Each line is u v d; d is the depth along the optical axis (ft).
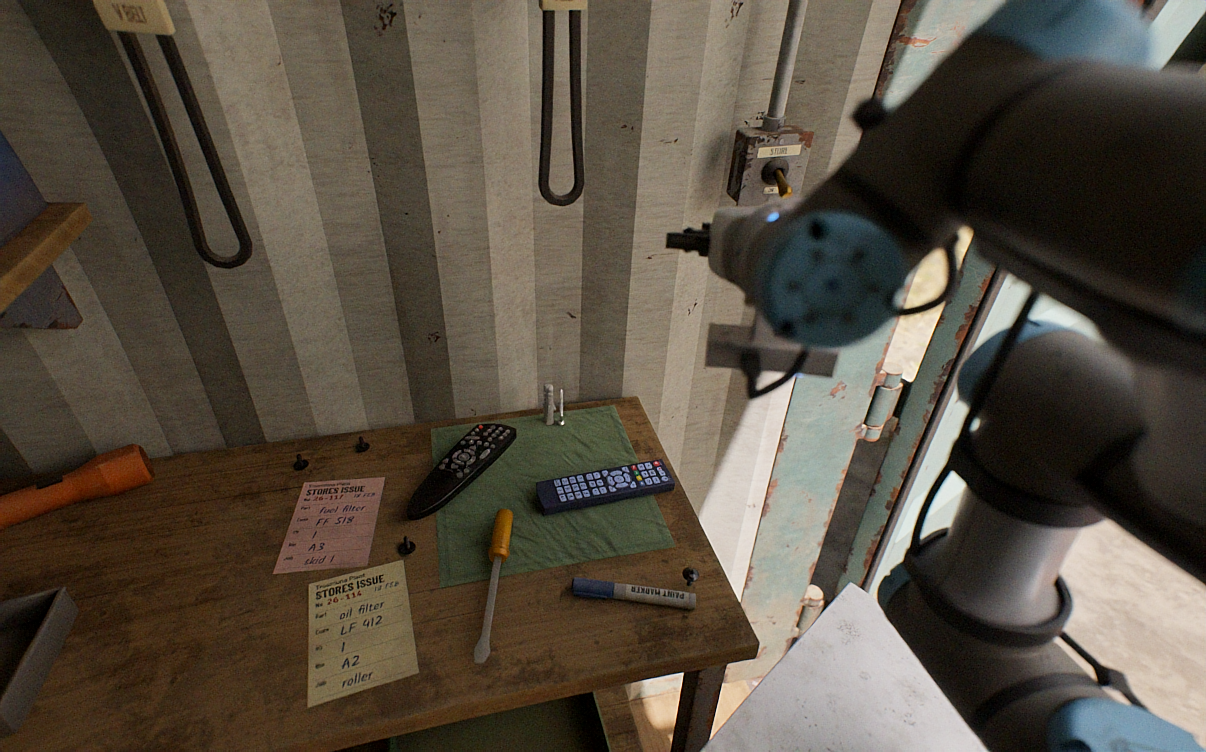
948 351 3.719
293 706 2.214
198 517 2.853
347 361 3.206
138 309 2.877
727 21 2.658
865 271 0.973
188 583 2.592
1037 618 1.659
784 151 2.789
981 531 1.586
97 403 3.002
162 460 3.130
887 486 4.348
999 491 1.474
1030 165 0.835
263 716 2.191
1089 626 6.155
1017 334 1.260
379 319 3.129
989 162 0.883
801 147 2.797
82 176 2.564
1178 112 0.751
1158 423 0.986
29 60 2.368
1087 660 1.746
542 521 2.833
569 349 3.459
